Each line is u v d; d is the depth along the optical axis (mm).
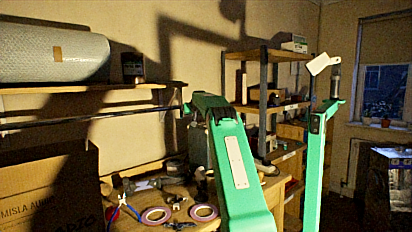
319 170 490
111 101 1120
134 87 959
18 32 702
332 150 2729
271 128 2149
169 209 925
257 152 1560
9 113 863
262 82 1350
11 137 875
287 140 2010
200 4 1431
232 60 1696
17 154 744
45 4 901
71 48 789
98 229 775
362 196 2527
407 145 2183
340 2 2465
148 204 976
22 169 613
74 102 1009
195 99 752
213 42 1544
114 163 1165
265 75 1342
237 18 1682
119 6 1095
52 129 964
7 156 728
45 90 749
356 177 2481
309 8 2452
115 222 855
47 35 752
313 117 480
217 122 506
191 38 1413
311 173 502
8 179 597
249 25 1787
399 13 2163
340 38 2510
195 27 1425
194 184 1155
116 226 832
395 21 2217
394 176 1874
